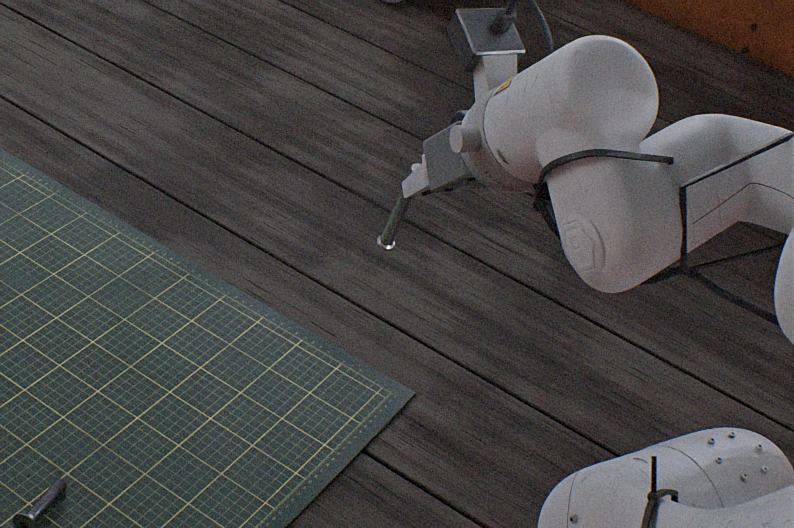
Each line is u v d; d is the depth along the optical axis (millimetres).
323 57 1847
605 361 1349
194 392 1220
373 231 1495
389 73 1835
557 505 730
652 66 1991
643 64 749
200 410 1200
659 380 1334
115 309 1307
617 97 736
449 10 2050
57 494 1074
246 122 1662
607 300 1443
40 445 1132
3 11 1827
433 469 1179
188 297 1340
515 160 806
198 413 1196
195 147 1594
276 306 1352
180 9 1912
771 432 1283
